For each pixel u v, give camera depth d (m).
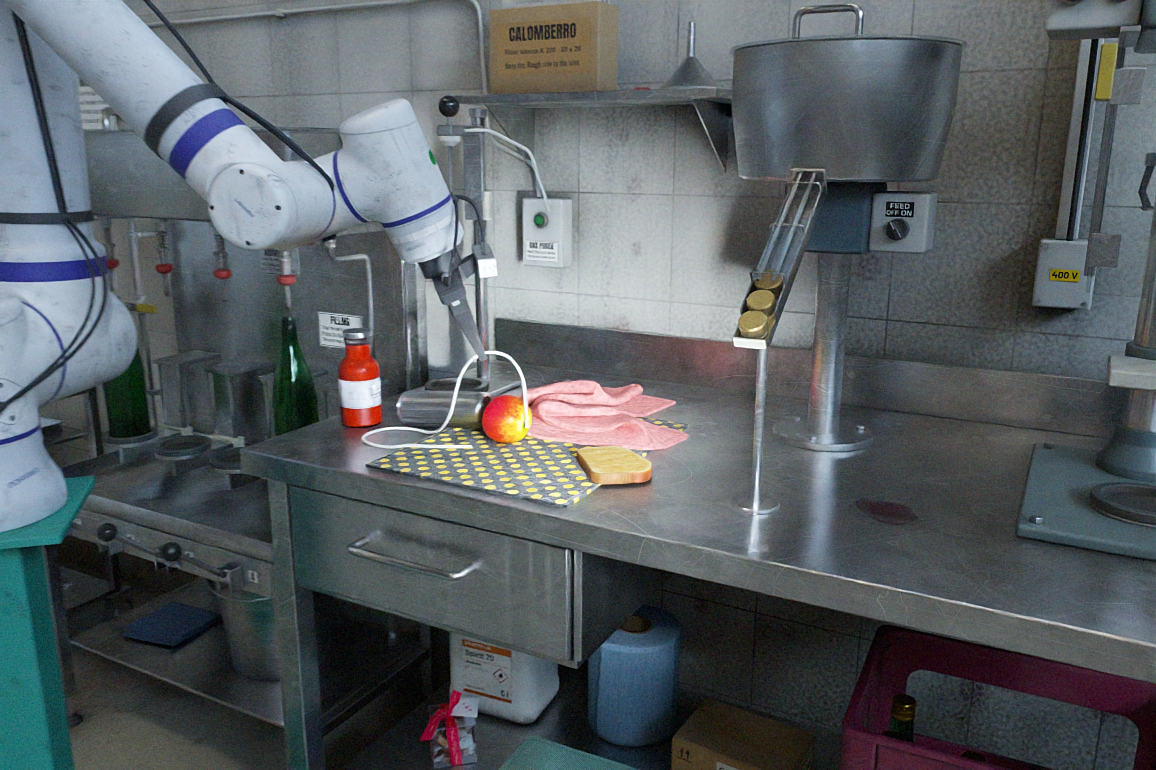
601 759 1.651
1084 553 1.020
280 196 1.048
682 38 1.652
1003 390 1.489
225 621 1.929
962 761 1.093
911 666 1.396
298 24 2.062
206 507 1.910
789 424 1.459
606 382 1.771
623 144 1.749
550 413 1.465
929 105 1.168
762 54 1.200
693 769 1.530
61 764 1.341
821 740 1.711
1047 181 1.425
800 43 1.157
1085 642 0.859
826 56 1.145
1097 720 1.557
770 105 1.201
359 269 1.941
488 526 1.173
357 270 1.944
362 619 2.367
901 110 1.155
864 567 0.984
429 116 1.946
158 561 1.772
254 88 2.164
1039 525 1.055
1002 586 0.941
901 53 1.135
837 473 1.272
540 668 1.751
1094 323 1.435
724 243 1.695
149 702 2.212
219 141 1.060
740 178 1.655
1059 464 1.263
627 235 1.785
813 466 1.300
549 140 1.822
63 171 1.271
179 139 1.057
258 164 1.055
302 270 2.019
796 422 1.470
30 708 1.271
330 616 2.007
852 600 0.960
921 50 1.142
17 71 1.212
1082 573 0.971
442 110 1.541
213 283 2.163
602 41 1.594
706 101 1.539
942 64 1.165
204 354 2.191
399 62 1.954
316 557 1.351
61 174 1.269
